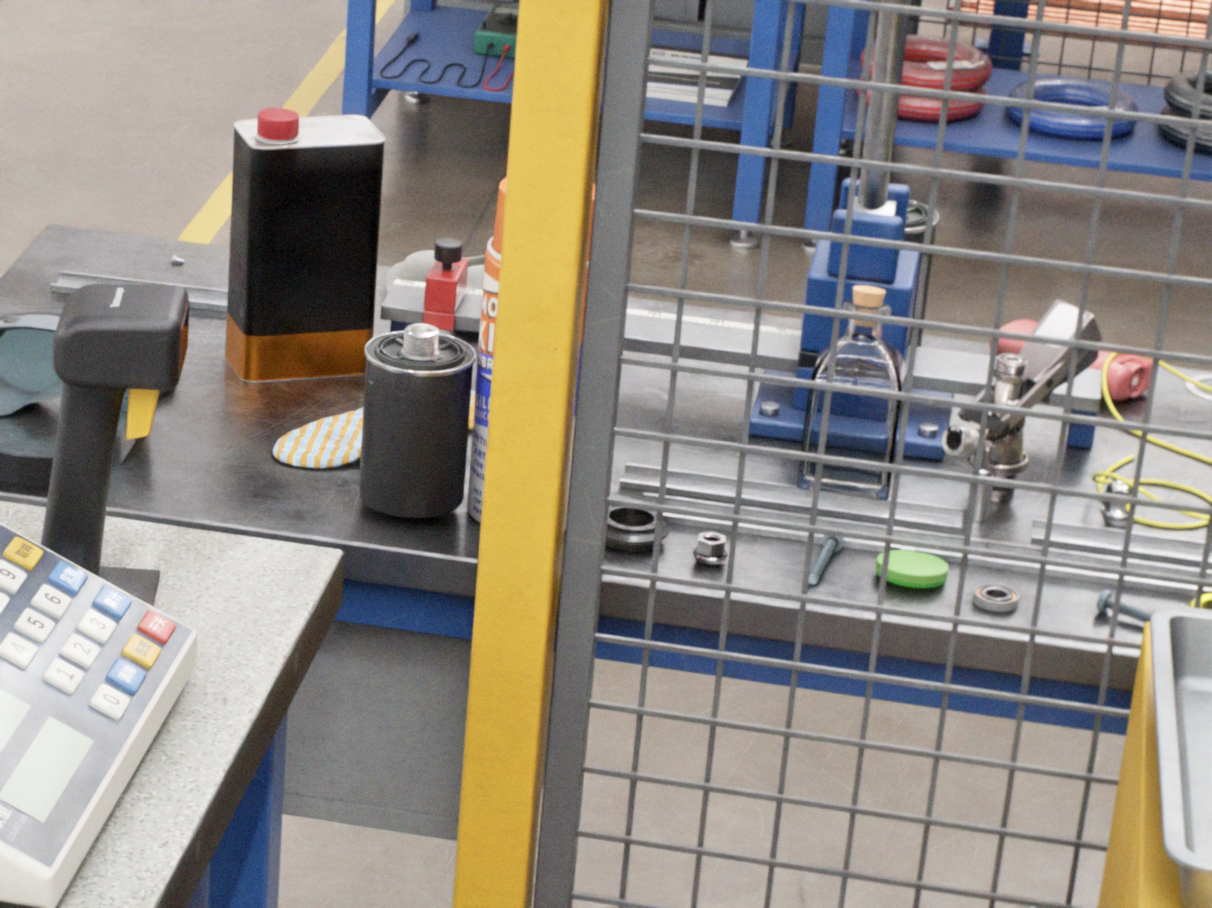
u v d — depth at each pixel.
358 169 2.624
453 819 2.579
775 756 3.851
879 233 2.571
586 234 2.200
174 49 6.147
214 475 2.512
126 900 1.776
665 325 2.692
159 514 2.447
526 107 2.141
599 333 2.205
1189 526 2.511
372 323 2.687
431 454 2.420
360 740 2.569
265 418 2.613
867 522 2.494
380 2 6.480
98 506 2.065
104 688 1.883
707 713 3.937
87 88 5.918
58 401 2.623
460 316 2.690
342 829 3.655
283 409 2.630
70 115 5.781
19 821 1.753
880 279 2.586
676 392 2.700
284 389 2.666
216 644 2.045
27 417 2.592
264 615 2.083
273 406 2.635
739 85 5.567
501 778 2.337
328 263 2.650
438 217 5.412
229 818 1.931
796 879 3.607
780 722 3.926
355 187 2.630
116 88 5.926
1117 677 2.331
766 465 2.579
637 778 2.338
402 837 3.646
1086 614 2.373
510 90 5.482
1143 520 2.515
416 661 2.532
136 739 1.869
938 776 3.827
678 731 3.894
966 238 5.446
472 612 2.458
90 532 2.070
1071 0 6.210
